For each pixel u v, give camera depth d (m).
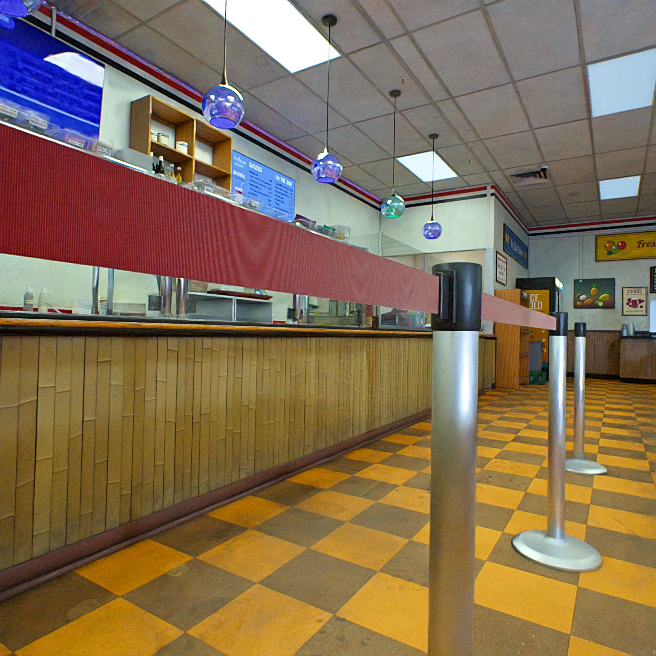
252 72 4.462
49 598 1.431
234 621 1.338
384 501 2.320
